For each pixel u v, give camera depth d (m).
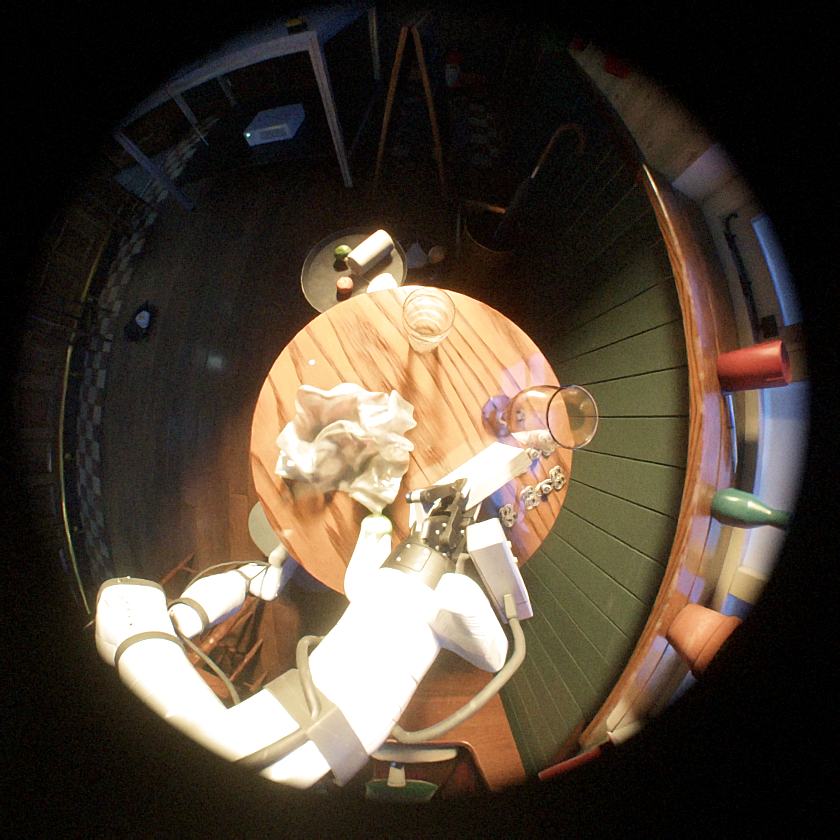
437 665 0.713
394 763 0.479
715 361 0.222
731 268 0.220
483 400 0.383
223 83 0.864
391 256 0.695
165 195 1.268
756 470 0.182
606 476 0.464
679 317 0.297
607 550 0.406
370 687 0.080
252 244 1.199
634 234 0.379
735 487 0.205
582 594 0.435
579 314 0.616
